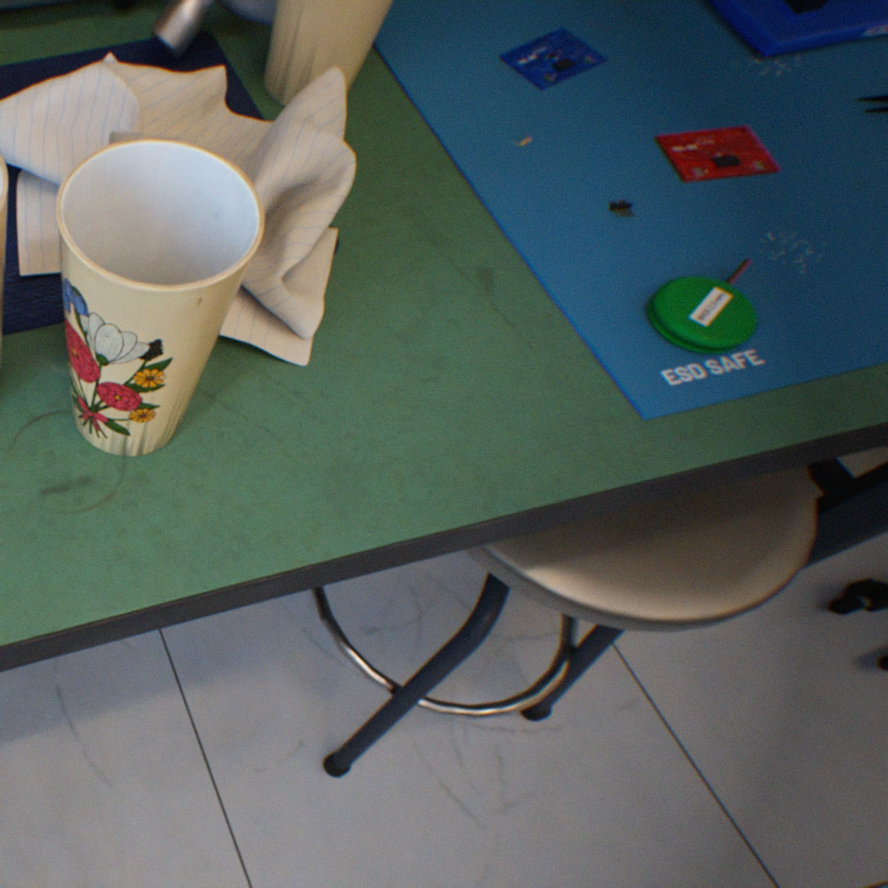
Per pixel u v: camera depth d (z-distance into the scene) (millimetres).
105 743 1060
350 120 489
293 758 1059
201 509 363
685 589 639
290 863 1001
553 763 1069
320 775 1050
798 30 506
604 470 378
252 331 403
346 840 1016
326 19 441
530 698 915
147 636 1130
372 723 942
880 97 490
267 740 1068
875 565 1217
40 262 423
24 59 507
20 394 389
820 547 997
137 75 435
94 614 338
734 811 1052
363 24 444
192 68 503
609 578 641
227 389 394
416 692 864
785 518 670
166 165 304
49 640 336
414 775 1055
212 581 346
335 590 1171
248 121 479
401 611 1159
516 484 374
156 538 355
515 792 1050
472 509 367
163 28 479
